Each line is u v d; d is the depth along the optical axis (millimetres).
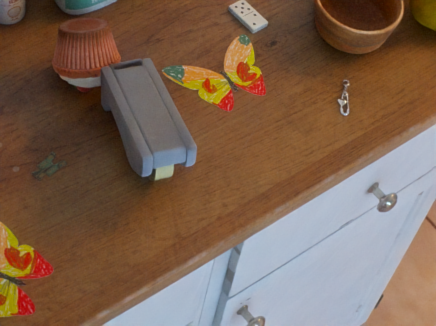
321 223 1200
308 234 1199
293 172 1055
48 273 945
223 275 1171
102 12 1158
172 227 995
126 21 1154
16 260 949
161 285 968
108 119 1066
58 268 951
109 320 949
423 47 1192
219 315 1249
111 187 1014
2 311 915
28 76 1087
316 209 1148
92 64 1035
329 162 1069
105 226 986
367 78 1149
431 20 1177
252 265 1150
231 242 1003
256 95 1112
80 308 929
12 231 968
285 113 1102
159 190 1020
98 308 931
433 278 2054
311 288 1427
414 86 1151
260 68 1137
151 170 959
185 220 1002
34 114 1057
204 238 992
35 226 975
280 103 1109
